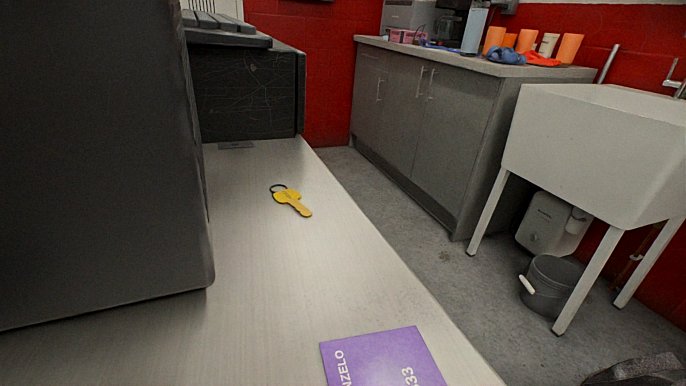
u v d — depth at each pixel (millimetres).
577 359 1175
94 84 108
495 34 1488
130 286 152
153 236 143
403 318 177
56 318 146
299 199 279
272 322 168
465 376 151
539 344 1218
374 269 209
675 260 1323
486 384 148
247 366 147
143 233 141
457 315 1308
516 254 1692
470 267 1573
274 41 424
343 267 209
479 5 1388
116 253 141
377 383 143
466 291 1430
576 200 1104
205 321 166
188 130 129
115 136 118
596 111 996
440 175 1750
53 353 145
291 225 245
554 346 1216
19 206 117
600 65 1478
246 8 2067
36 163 113
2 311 134
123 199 130
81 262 137
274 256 213
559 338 1249
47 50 99
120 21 102
